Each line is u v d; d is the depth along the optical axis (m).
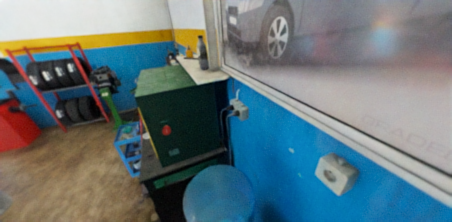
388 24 0.281
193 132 1.180
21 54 2.983
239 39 0.794
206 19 0.939
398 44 0.276
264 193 1.022
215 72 1.082
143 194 1.914
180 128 1.119
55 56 3.183
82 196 2.039
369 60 0.320
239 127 1.149
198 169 1.299
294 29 0.471
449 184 0.255
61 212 1.871
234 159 1.477
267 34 0.588
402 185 0.335
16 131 2.893
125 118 3.771
